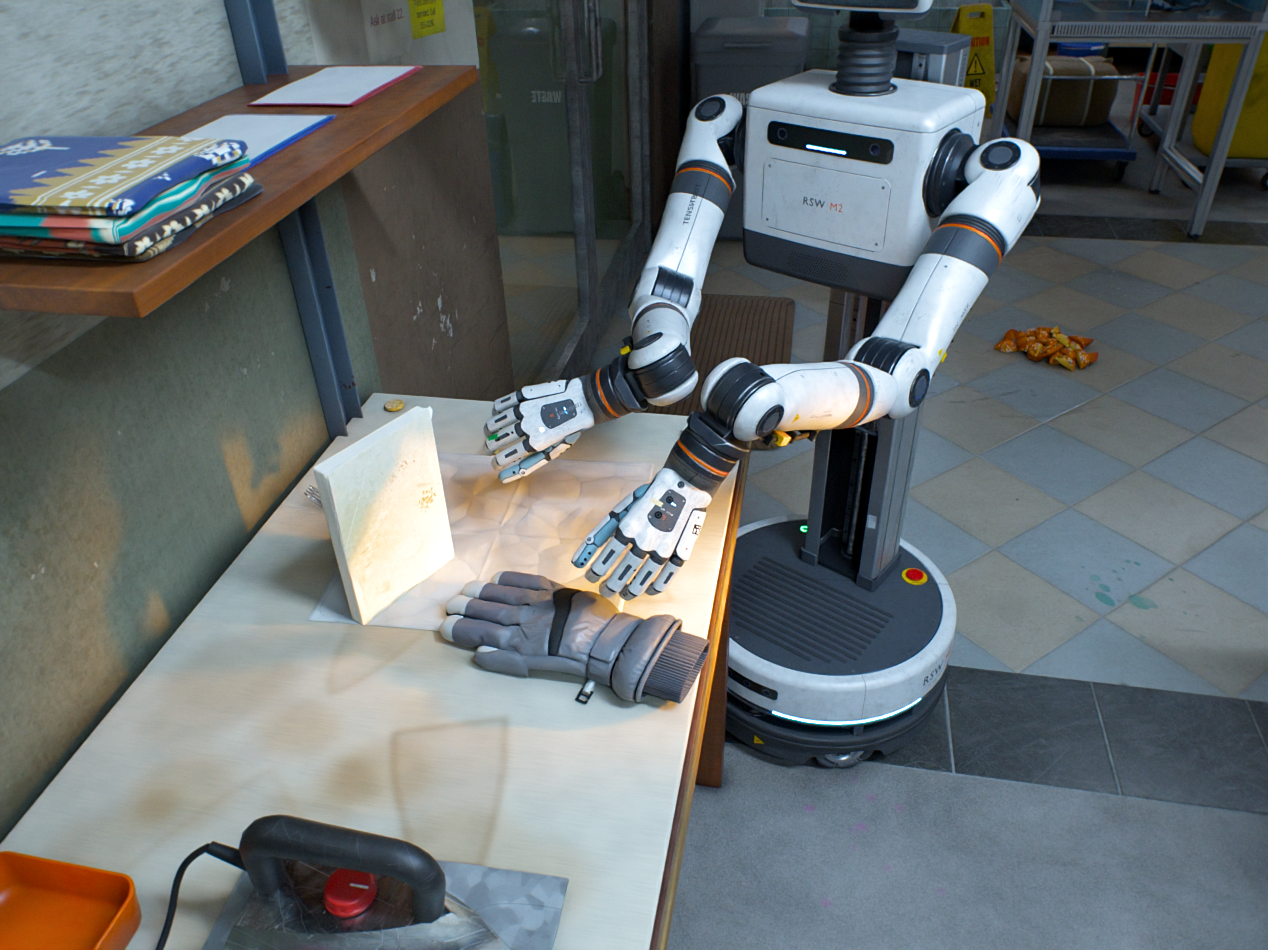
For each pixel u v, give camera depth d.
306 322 1.317
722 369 0.909
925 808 1.779
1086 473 2.652
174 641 1.068
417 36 1.600
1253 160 4.414
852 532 1.926
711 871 1.689
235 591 1.136
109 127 0.932
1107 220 4.262
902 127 1.226
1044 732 1.915
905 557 1.979
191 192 0.698
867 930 1.588
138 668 1.047
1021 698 1.990
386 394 1.521
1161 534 2.419
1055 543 2.405
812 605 1.867
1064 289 3.667
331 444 1.403
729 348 3.335
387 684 1.003
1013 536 2.434
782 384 0.947
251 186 0.773
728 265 3.976
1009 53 4.307
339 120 0.972
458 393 1.944
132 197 0.639
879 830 1.744
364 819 0.866
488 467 1.336
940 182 1.239
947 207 1.215
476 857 0.830
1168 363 3.155
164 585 1.079
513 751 0.924
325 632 1.072
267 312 1.236
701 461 0.919
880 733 1.777
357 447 0.997
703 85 3.801
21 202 0.643
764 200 1.410
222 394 1.156
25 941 0.775
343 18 1.357
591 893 0.798
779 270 1.456
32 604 0.890
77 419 0.926
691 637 0.974
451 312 1.867
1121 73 6.610
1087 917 1.591
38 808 0.887
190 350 1.088
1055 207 4.422
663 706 0.965
